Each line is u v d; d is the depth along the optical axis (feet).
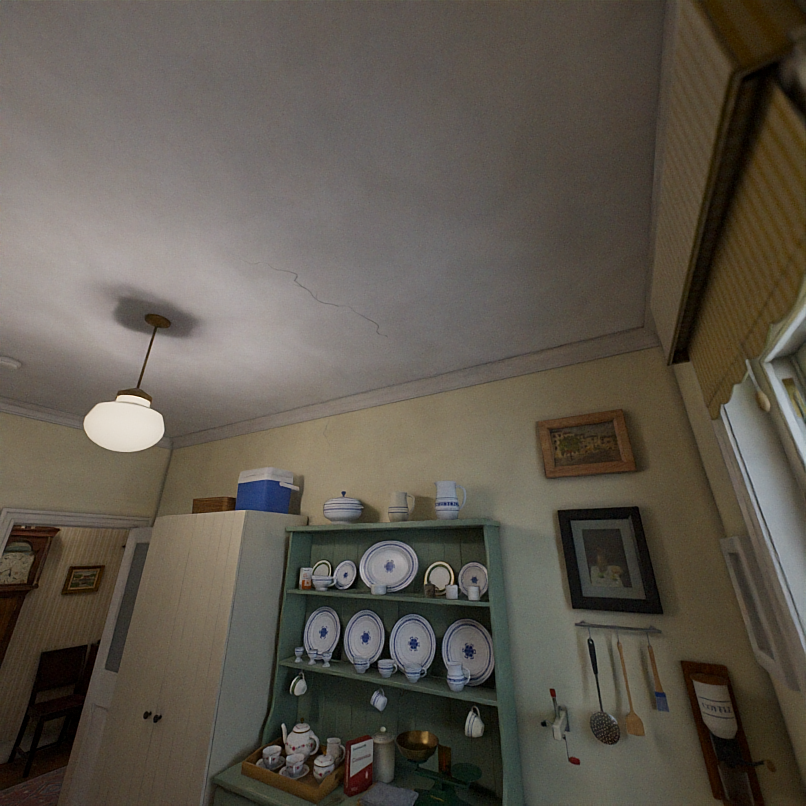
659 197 3.809
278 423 10.006
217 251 4.553
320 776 5.278
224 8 2.513
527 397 6.889
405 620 6.445
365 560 7.144
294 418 9.745
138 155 3.447
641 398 5.954
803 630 3.136
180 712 6.175
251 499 8.010
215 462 10.885
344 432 8.812
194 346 6.667
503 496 6.503
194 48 2.713
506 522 6.334
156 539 8.096
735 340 2.912
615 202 3.917
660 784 4.465
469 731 5.037
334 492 8.361
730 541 4.144
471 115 3.133
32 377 7.851
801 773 3.953
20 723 11.953
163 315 5.789
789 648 3.278
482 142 3.340
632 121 3.178
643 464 5.641
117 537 15.189
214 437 11.234
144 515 11.185
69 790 8.482
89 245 4.461
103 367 7.426
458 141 3.331
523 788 5.070
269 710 6.679
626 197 3.862
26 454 9.162
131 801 6.058
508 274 4.936
